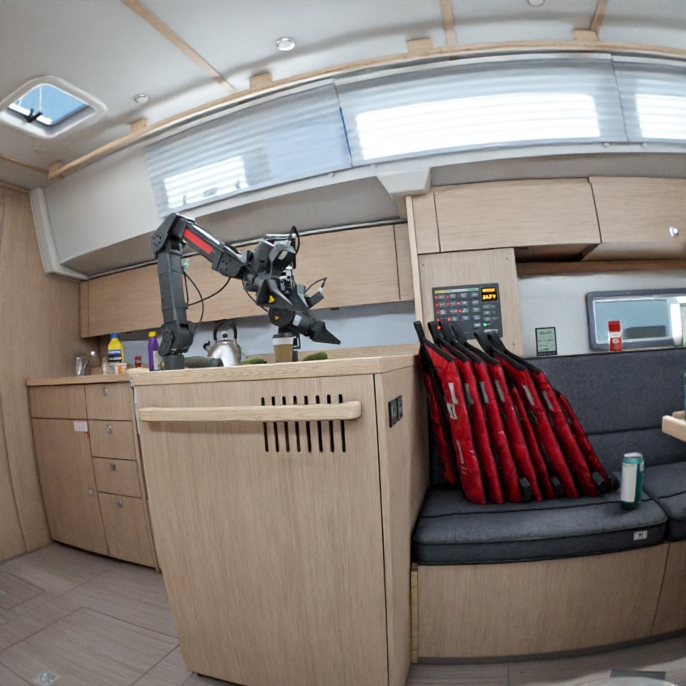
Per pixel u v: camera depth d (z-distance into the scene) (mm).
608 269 1900
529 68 1341
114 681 1011
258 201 1872
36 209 2076
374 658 949
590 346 1941
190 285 2269
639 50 1058
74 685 940
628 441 1480
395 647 945
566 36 1172
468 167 1622
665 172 1439
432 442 1696
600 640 1020
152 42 1146
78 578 1701
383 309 2191
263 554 1015
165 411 1003
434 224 1728
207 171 1808
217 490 1043
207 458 1047
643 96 1244
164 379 1072
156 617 1455
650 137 1295
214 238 1094
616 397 1501
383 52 1375
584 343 1960
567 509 1161
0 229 1867
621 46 1071
